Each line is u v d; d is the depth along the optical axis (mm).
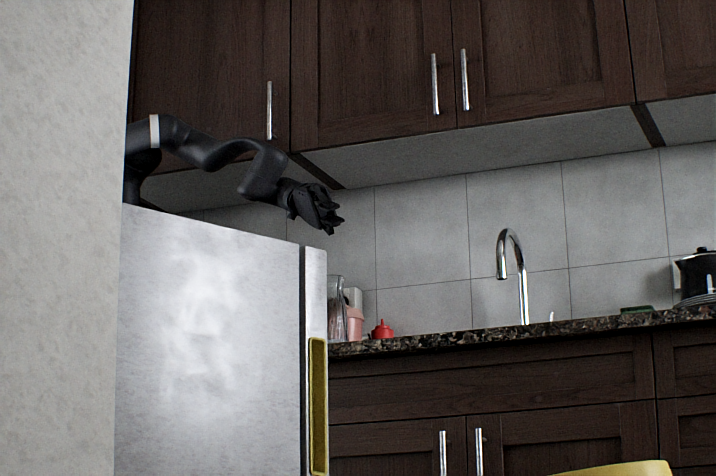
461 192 3403
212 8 3469
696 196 3167
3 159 777
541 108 3024
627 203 3228
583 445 2516
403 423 2658
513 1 3142
